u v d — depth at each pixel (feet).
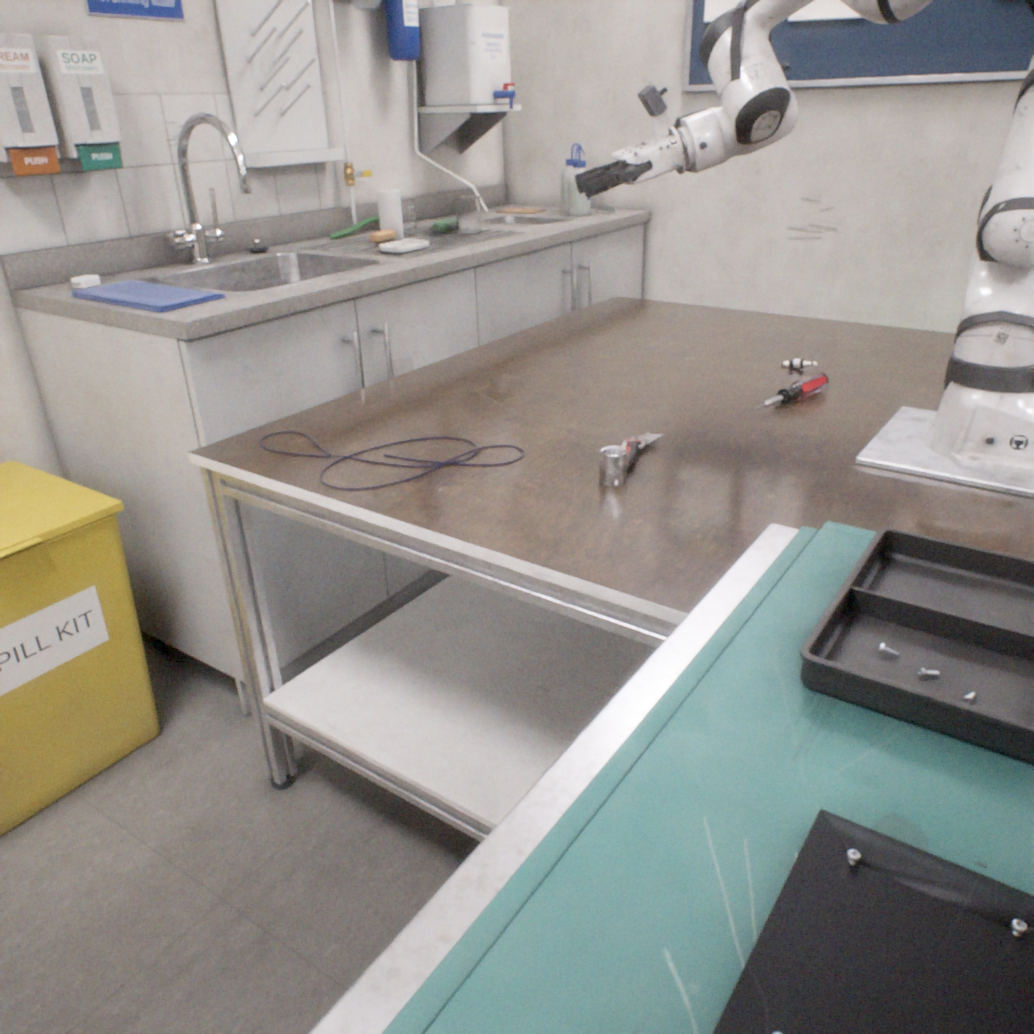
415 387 5.530
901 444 4.315
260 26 6.815
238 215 7.213
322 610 6.417
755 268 8.811
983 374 3.952
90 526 5.212
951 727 1.549
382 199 7.373
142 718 5.912
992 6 6.896
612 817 1.408
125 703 5.762
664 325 6.880
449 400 5.266
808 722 1.609
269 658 5.166
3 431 6.042
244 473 4.328
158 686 6.601
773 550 2.278
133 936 4.603
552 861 1.354
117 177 6.298
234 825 5.295
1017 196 3.478
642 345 6.334
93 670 5.491
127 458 5.814
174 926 4.651
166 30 6.361
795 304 8.716
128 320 5.157
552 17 9.038
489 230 8.027
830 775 1.483
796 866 1.254
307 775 5.674
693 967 1.162
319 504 4.051
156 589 6.306
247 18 6.831
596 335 6.643
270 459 4.448
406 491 4.032
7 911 4.772
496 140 9.828
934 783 1.460
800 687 1.705
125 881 4.933
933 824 1.378
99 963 4.463
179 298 5.296
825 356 5.935
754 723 1.610
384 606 7.286
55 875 4.987
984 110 7.213
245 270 6.815
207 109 6.764
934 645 1.807
